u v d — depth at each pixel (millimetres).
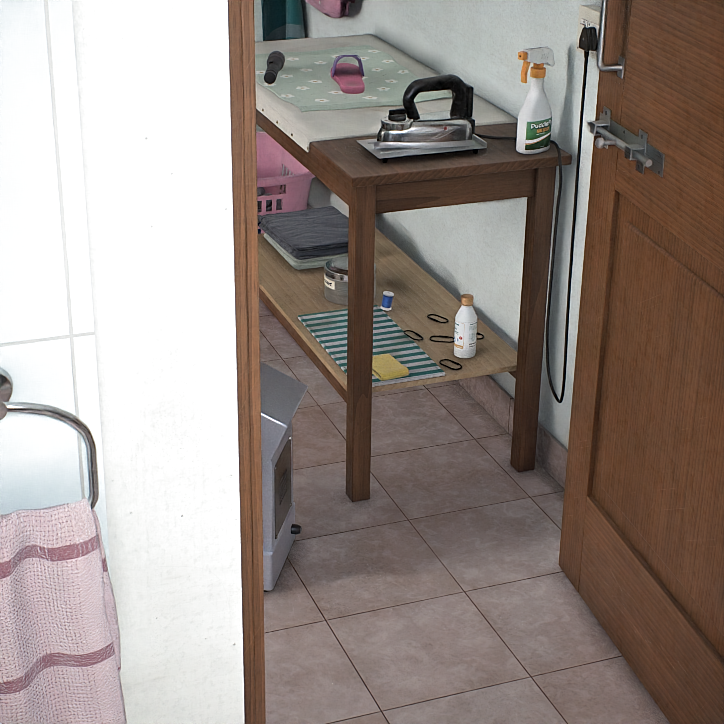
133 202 1273
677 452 2562
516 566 3174
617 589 2868
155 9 1214
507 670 2842
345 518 3343
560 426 3472
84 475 1353
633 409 2723
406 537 3273
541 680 2816
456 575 3138
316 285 3906
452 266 3940
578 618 3003
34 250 1250
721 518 2428
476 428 3752
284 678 2809
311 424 3758
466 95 3191
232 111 1399
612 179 2707
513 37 3424
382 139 3169
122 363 1330
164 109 1250
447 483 3495
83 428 1280
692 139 2392
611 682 2814
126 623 1443
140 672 1472
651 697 2775
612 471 2845
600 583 2948
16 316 1268
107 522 1390
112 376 1332
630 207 2669
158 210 1284
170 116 1254
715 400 2408
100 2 1196
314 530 3294
